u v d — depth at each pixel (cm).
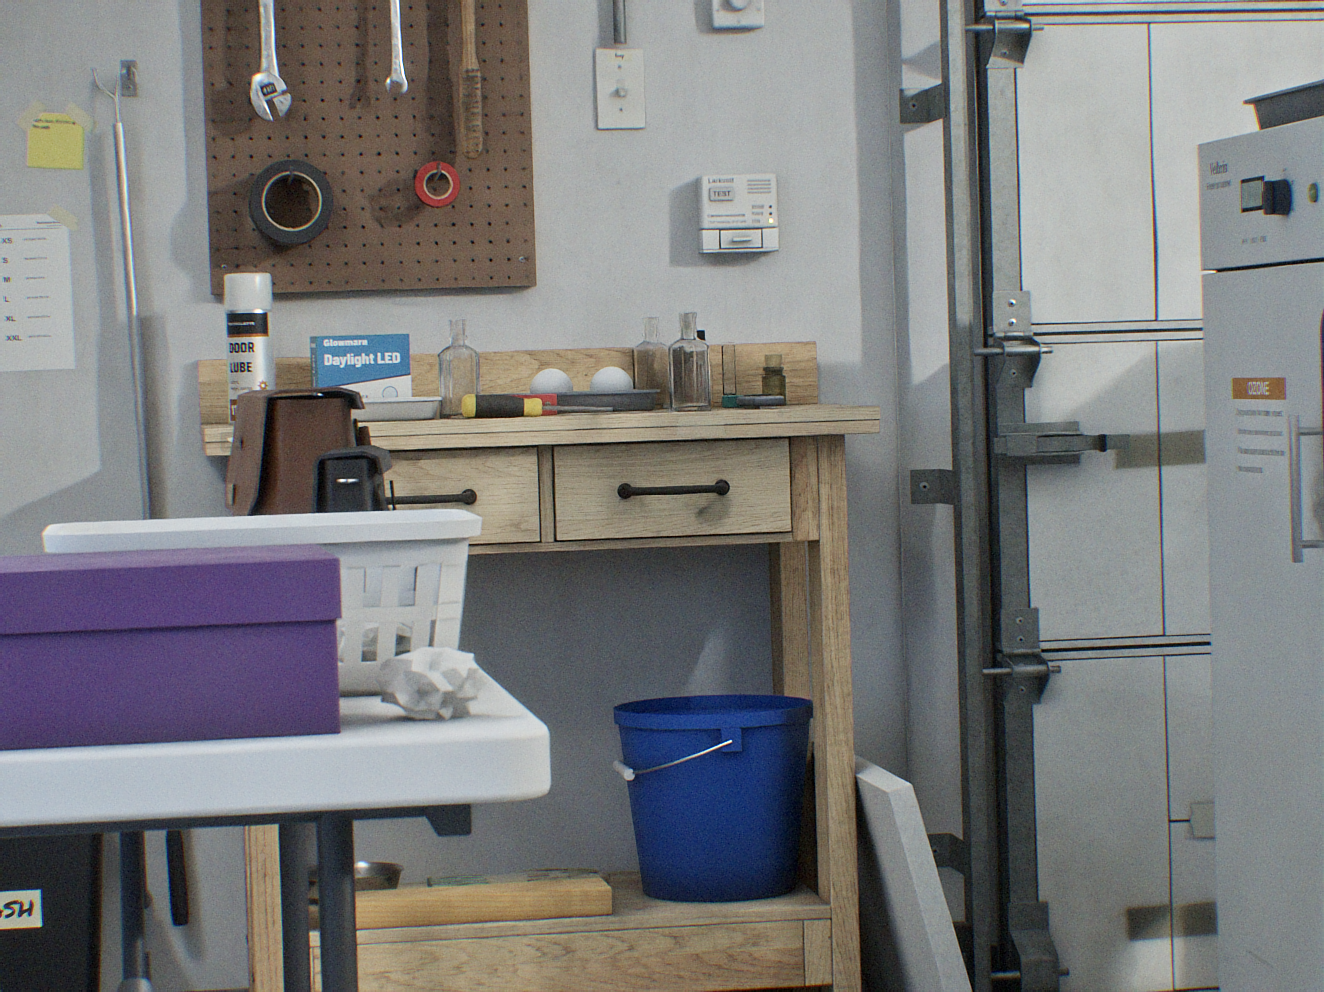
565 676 485.7
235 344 460.9
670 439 442.3
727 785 453.8
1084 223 489.7
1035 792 491.5
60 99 472.7
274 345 478.1
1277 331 401.4
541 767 210.5
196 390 476.7
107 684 207.4
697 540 447.2
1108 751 493.0
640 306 485.7
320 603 209.3
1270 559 407.0
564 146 483.3
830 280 489.7
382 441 436.7
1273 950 411.1
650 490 440.7
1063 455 490.1
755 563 489.3
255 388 460.8
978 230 488.5
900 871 439.7
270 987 440.6
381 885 463.0
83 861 453.1
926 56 490.8
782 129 487.9
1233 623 421.9
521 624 484.5
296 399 307.0
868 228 490.3
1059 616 491.3
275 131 474.7
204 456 477.1
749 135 487.3
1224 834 428.6
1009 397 488.9
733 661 489.2
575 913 447.3
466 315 482.0
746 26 484.3
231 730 208.9
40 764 204.6
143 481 472.4
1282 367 400.1
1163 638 493.6
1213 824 495.3
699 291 486.9
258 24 473.9
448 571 234.4
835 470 449.6
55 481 474.2
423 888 451.5
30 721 206.6
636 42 484.4
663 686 487.8
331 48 475.5
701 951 448.9
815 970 451.3
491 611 483.8
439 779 208.2
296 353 478.6
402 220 477.7
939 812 494.5
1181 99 491.3
